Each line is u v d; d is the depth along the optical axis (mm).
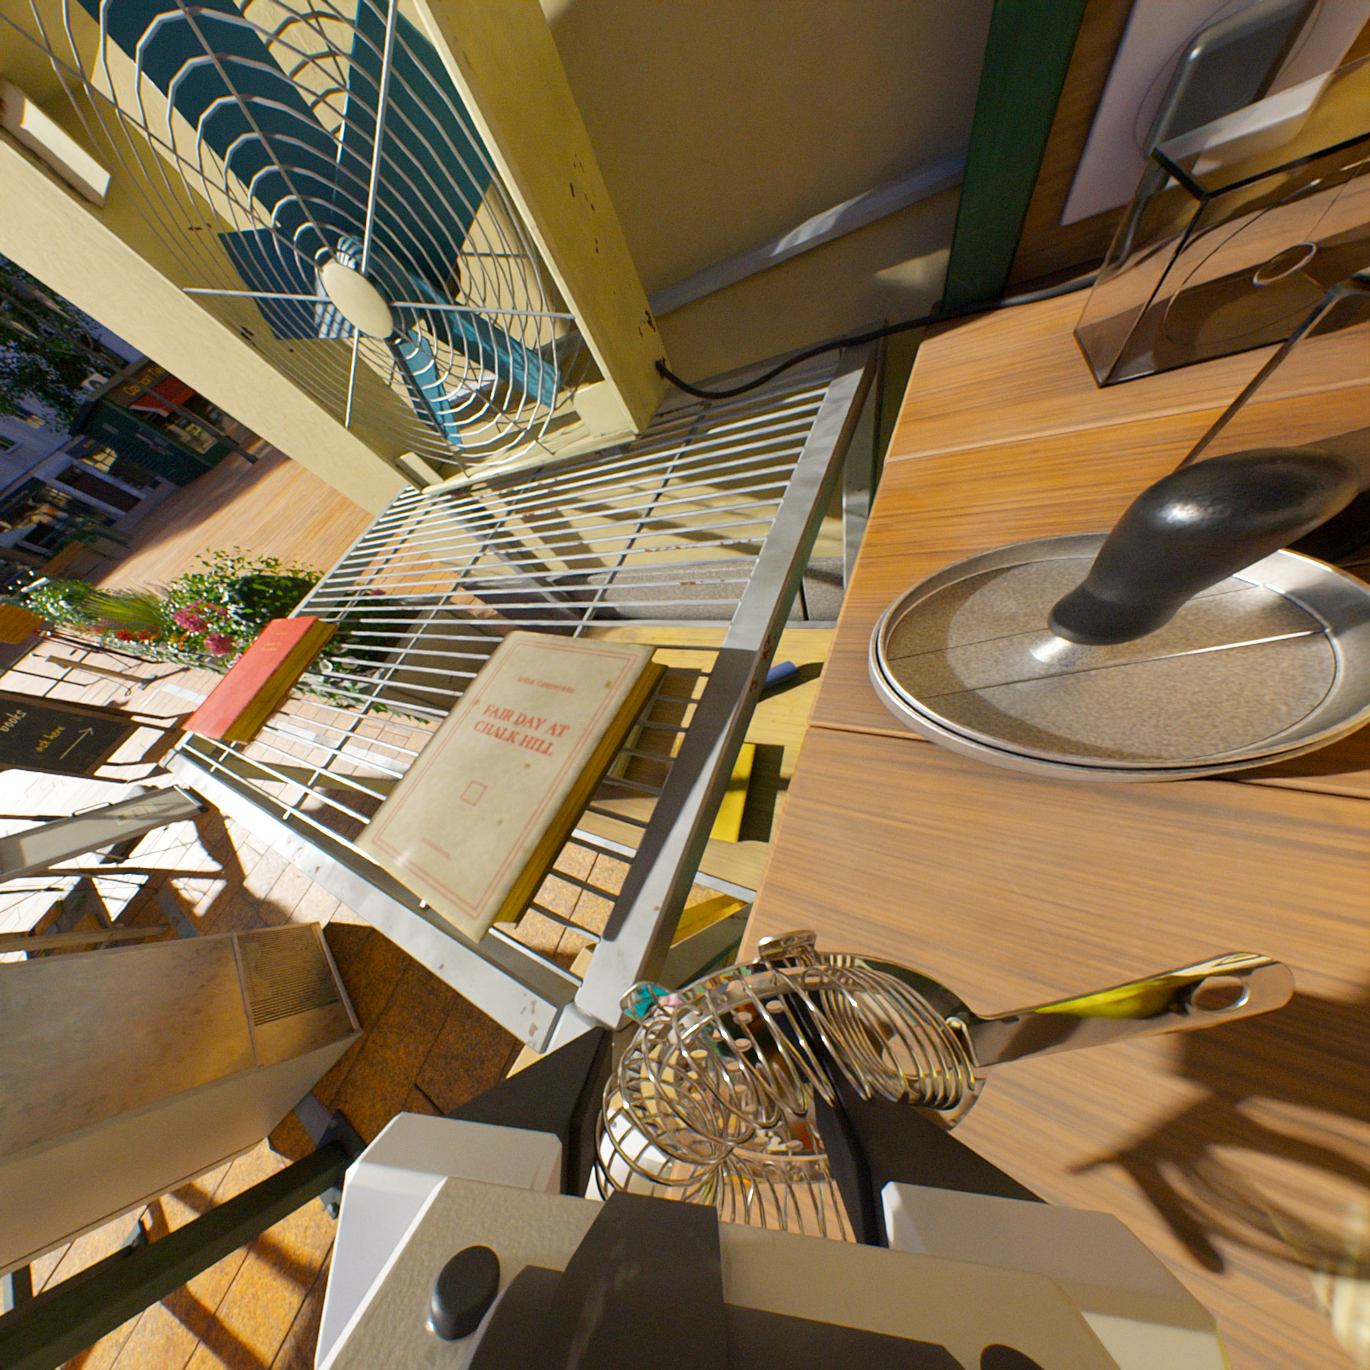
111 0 196
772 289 342
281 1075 956
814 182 281
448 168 245
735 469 527
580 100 273
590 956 330
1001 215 239
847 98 246
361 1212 55
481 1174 56
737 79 250
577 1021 163
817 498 256
